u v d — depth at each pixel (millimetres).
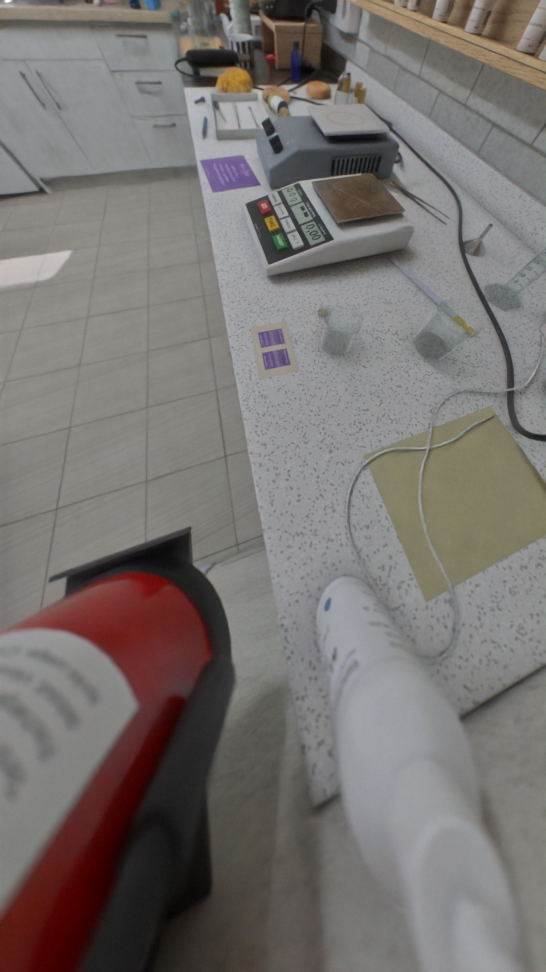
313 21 893
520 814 129
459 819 71
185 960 120
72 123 1660
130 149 1858
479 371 318
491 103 469
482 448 269
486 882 66
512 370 314
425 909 64
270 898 129
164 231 1795
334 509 234
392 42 658
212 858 151
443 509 239
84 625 117
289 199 419
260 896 131
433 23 456
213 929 126
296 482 244
